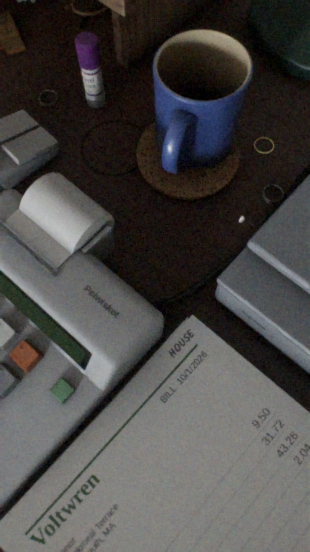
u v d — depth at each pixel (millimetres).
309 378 405
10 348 384
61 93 521
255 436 373
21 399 371
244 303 385
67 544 346
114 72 532
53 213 382
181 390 387
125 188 476
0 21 555
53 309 367
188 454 368
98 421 378
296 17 531
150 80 527
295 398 399
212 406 382
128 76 530
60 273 377
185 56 438
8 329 382
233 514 352
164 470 364
